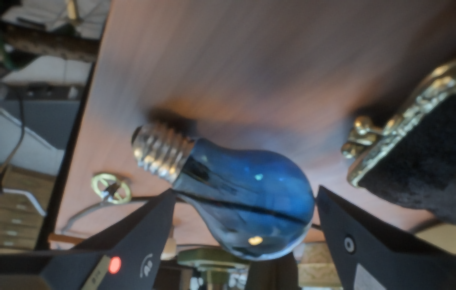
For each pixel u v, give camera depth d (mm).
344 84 86
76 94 1337
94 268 71
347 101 94
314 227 262
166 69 85
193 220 284
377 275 78
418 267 61
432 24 66
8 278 55
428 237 222
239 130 116
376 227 82
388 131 87
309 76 84
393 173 104
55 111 1420
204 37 73
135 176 174
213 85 91
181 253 544
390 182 110
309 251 357
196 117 109
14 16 1025
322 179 160
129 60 82
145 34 73
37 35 486
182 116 109
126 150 140
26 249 2377
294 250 446
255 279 423
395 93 89
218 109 103
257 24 69
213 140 125
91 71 905
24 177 2452
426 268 59
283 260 419
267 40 73
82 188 205
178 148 104
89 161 156
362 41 71
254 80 87
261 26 69
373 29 68
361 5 63
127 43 77
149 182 183
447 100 71
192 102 100
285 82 87
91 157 151
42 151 2127
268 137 119
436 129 77
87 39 522
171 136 103
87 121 116
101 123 117
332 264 332
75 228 379
